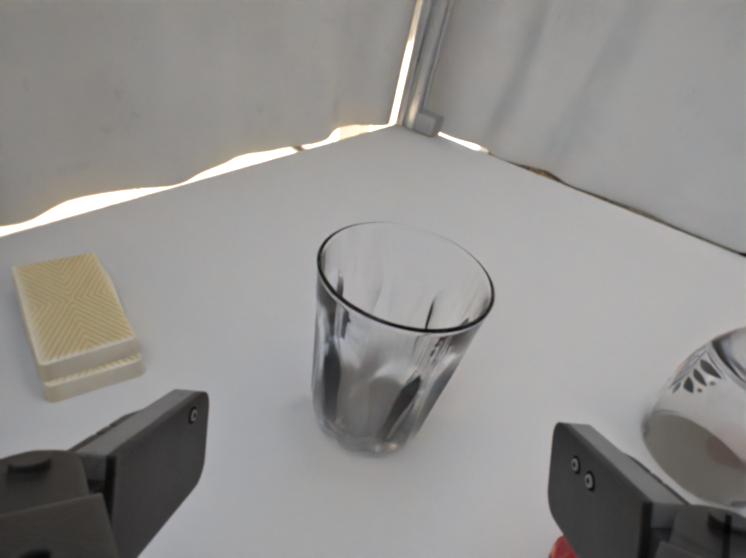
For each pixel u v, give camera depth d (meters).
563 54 0.549
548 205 0.522
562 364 0.297
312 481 0.198
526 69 0.572
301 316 0.282
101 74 0.305
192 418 0.097
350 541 0.181
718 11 0.465
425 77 0.608
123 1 0.292
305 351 0.259
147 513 0.082
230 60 0.388
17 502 0.055
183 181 0.386
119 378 0.216
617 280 0.409
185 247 0.314
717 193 0.520
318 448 0.211
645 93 0.520
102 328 0.217
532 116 0.591
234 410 0.218
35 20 0.264
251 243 0.335
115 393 0.212
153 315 0.256
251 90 0.428
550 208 0.516
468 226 0.434
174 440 0.091
